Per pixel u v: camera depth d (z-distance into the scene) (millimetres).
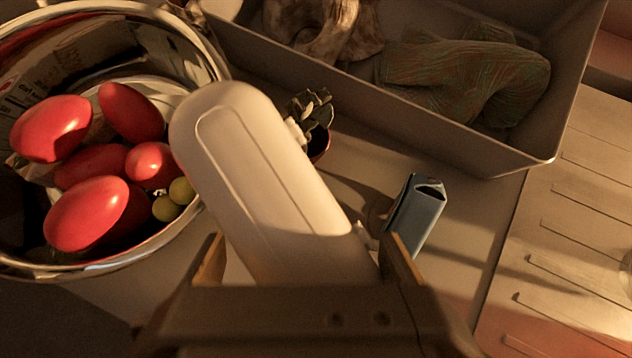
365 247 186
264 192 163
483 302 367
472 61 394
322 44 390
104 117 364
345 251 168
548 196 399
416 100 401
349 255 169
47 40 355
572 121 427
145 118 356
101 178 285
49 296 1178
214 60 333
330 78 343
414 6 465
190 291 118
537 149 338
